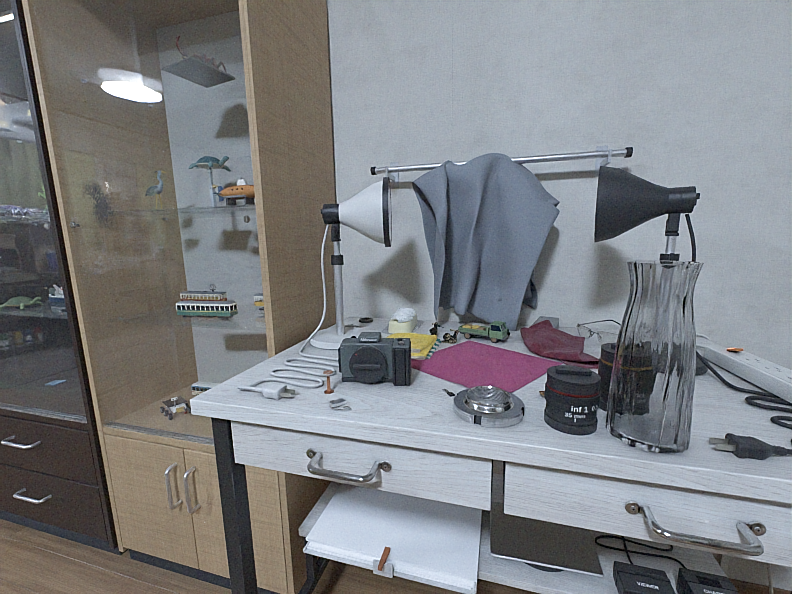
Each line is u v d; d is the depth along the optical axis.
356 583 0.980
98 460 1.001
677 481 0.358
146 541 1.001
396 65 0.930
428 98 0.922
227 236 1.142
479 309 0.921
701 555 0.718
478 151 0.911
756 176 0.766
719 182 0.785
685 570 0.634
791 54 0.718
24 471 1.108
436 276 0.909
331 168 0.998
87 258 0.892
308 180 0.882
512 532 0.762
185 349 1.224
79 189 0.903
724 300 0.820
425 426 0.437
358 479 0.439
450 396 0.519
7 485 1.148
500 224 0.855
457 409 0.460
